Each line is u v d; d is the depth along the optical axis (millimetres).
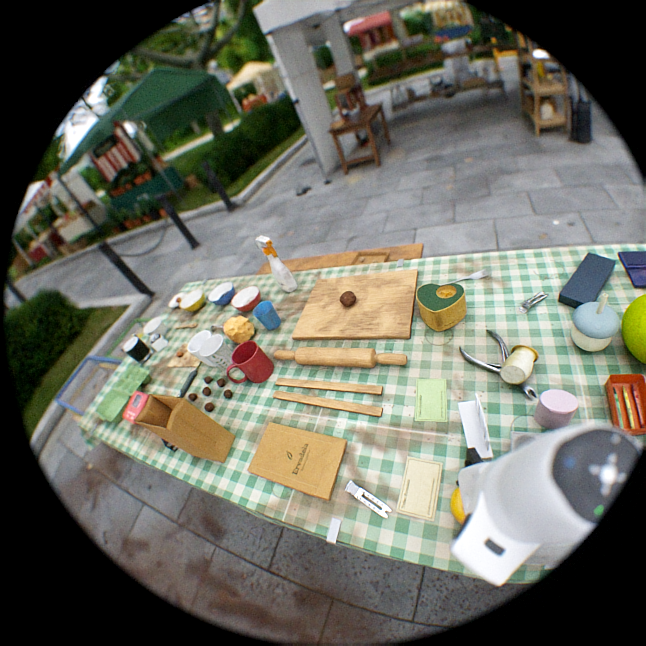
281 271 1023
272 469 617
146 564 1194
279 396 751
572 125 2577
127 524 1386
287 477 594
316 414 687
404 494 504
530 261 785
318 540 1096
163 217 5683
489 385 592
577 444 170
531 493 181
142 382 979
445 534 440
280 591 994
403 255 1457
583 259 688
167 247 4532
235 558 1132
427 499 486
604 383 502
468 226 2192
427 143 3789
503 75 5672
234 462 668
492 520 252
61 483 1745
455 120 4163
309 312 936
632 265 636
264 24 2638
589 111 2265
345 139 5405
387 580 926
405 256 1446
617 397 465
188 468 696
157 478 1550
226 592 1031
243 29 18996
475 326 704
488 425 538
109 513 1466
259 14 2562
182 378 951
